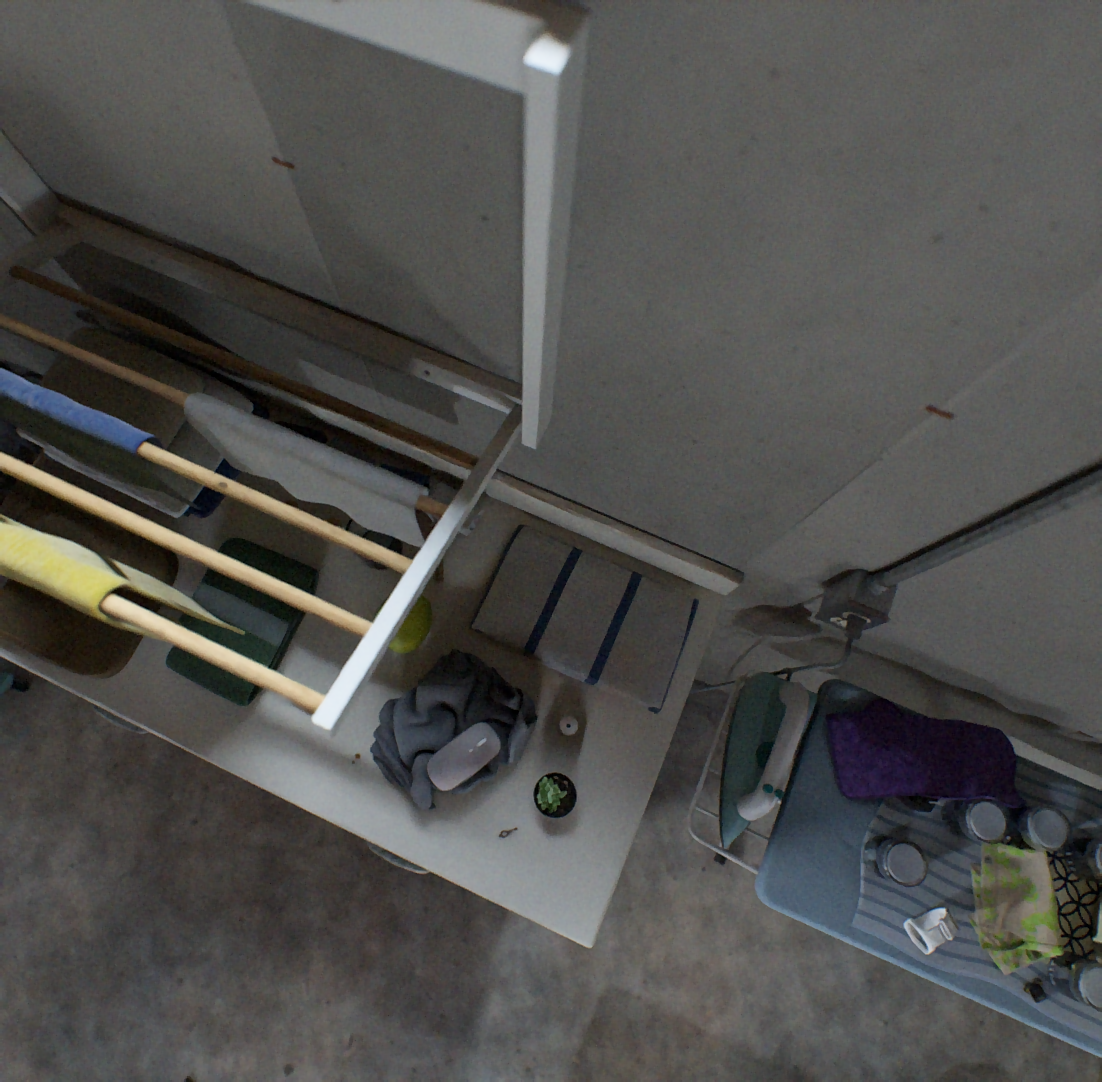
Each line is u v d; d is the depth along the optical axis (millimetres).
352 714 1097
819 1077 1735
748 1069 1739
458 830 1051
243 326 1018
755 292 527
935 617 925
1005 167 365
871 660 1197
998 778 1054
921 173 388
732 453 760
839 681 1117
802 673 1464
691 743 1956
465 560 1165
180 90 591
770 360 592
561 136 424
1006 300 439
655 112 424
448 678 1043
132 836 1881
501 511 1189
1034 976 999
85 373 1043
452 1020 1767
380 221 644
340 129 554
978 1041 1756
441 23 407
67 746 1944
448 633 1132
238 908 1835
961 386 524
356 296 794
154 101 619
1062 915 1019
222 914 1830
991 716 1199
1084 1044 977
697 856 1876
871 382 563
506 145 498
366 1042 1752
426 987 1787
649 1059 1745
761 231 472
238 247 804
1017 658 932
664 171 461
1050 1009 987
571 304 638
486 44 407
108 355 1054
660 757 1082
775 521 867
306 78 518
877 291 477
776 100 385
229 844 1878
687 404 709
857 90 362
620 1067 1740
